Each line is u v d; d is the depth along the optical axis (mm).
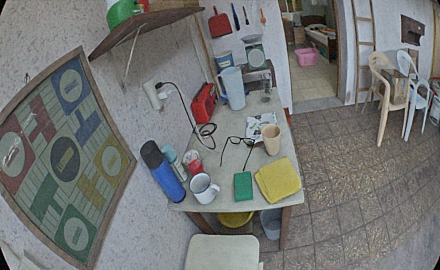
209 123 999
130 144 505
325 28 3537
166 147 632
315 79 2528
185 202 635
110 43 315
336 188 1109
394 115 1232
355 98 1584
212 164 754
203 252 642
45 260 91
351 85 1614
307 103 2104
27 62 112
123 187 415
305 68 2959
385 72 919
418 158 653
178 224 703
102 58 384
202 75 1318
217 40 1662
